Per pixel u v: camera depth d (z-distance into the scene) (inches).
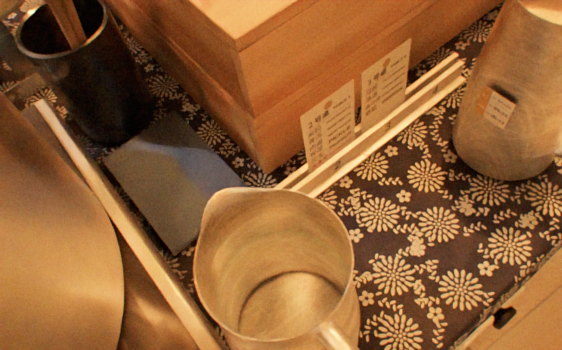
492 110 15.91
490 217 17.96
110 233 14.30
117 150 21.11
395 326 16.36
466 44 22.64
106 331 12.44
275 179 20.03
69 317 10.75
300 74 16.97
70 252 11.08
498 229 17.68
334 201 19.14
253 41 14.37
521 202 18.12
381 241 18.02
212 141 21.48
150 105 22.14
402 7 18.35
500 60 14.84
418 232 18.03
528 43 13.66
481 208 18.20
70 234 11.28
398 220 18.38
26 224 9.50
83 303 11.37
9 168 9.35
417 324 16.31
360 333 16.37
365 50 18.66
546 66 13.80
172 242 18.44
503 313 19.58
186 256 18.68
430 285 16.95
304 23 15.32
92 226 12.86
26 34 18.78
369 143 19.96
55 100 24.05
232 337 10.74
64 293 10.59
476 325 16.97
